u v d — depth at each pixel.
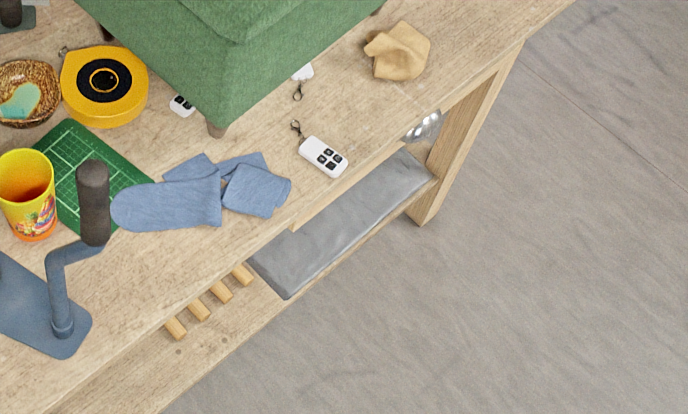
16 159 1.296
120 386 1.841
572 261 2.259
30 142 1.441
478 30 1.596
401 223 2.298
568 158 2.419
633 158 2.426
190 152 1.442
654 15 2.697
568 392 2.082
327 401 2.052
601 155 2.428
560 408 2.062
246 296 1.954
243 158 1.435
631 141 2.455
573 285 2.224
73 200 1.385
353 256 2.245
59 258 1.076
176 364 1.870
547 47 2.617
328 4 1.334
